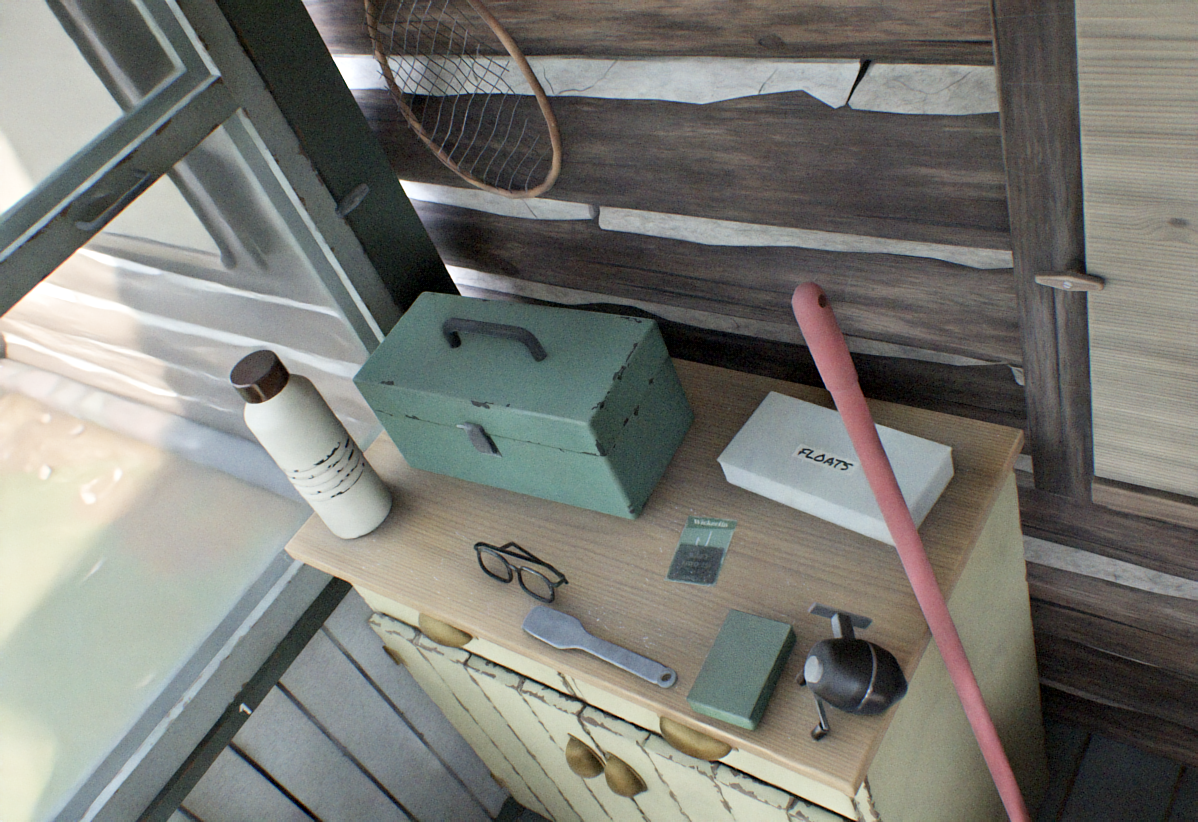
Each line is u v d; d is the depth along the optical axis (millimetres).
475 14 1328
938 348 1303
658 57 1264
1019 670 1498
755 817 1297
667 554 1273
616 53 1283
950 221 1128
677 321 1578
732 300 1432
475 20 1335
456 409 1326
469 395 1307
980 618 1300
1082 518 1393
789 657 1132
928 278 1239
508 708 1538
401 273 1608
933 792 1289
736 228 1356
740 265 1383
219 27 1311
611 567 1286
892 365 1400
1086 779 1796
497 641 1278
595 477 1287
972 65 1048
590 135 1334
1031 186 1001
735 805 1304
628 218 1451
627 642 1209
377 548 1431
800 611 1165
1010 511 1310
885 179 1134
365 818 1807
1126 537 1369
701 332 1560
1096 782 1788
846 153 1144
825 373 884
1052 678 1712
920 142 1093
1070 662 1659
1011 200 1023
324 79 1438
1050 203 1003
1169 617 1428
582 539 1329
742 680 1102
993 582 1313
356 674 1725
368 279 1565
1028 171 991
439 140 1498
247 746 1583
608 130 1315
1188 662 1444
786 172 1197
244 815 1603
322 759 1704
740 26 1135
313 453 1350
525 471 1360
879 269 1273
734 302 1433
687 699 1109
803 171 1184
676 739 1217
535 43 1320
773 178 1212
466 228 1655
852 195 1169
